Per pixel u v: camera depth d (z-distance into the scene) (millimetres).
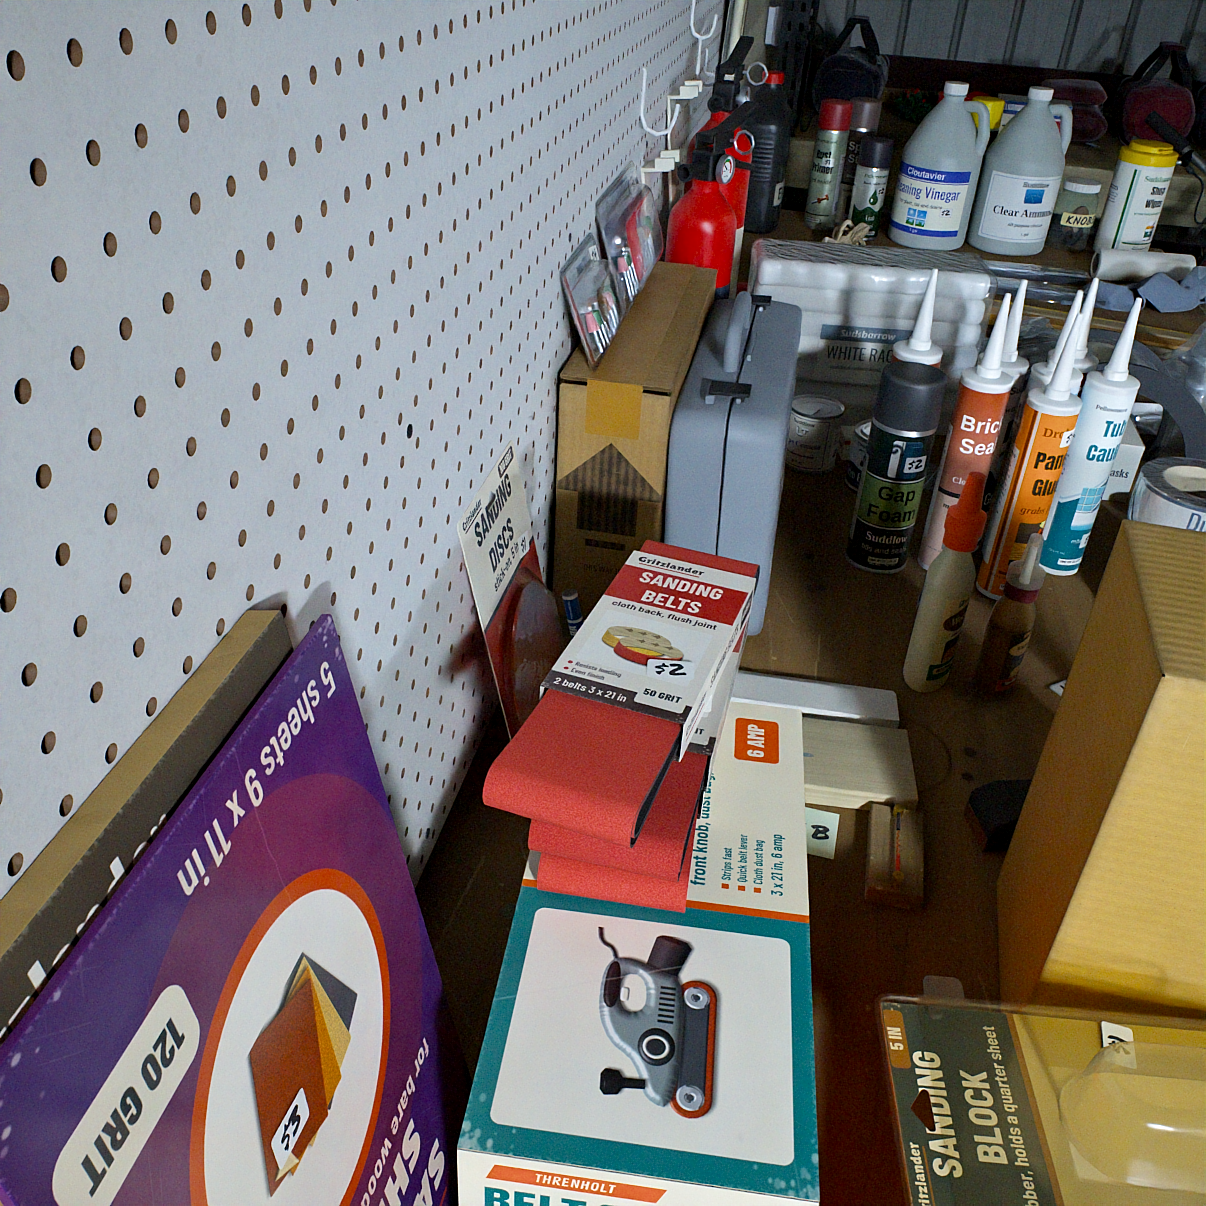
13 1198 296
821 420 1359
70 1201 316
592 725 589
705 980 547
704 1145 476
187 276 374
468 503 765
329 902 468
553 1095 492
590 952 557
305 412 483
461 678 818
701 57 1683
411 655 689
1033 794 771
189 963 372
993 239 2270
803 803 655
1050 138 2177
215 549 422
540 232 851
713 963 556
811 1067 510
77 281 318
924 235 2260
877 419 1133
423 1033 564
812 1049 518
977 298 1416
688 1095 495
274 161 422
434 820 803
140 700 385
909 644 1040
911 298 1417
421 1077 561
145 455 365
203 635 423
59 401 318
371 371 551
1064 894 640
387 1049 522
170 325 369
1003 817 855
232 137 389
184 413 385
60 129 301
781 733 707
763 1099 496
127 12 322
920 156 2199
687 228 1378
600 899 579
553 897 585
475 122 654
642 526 1032
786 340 1129
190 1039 372
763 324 1159
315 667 458
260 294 426
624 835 531
